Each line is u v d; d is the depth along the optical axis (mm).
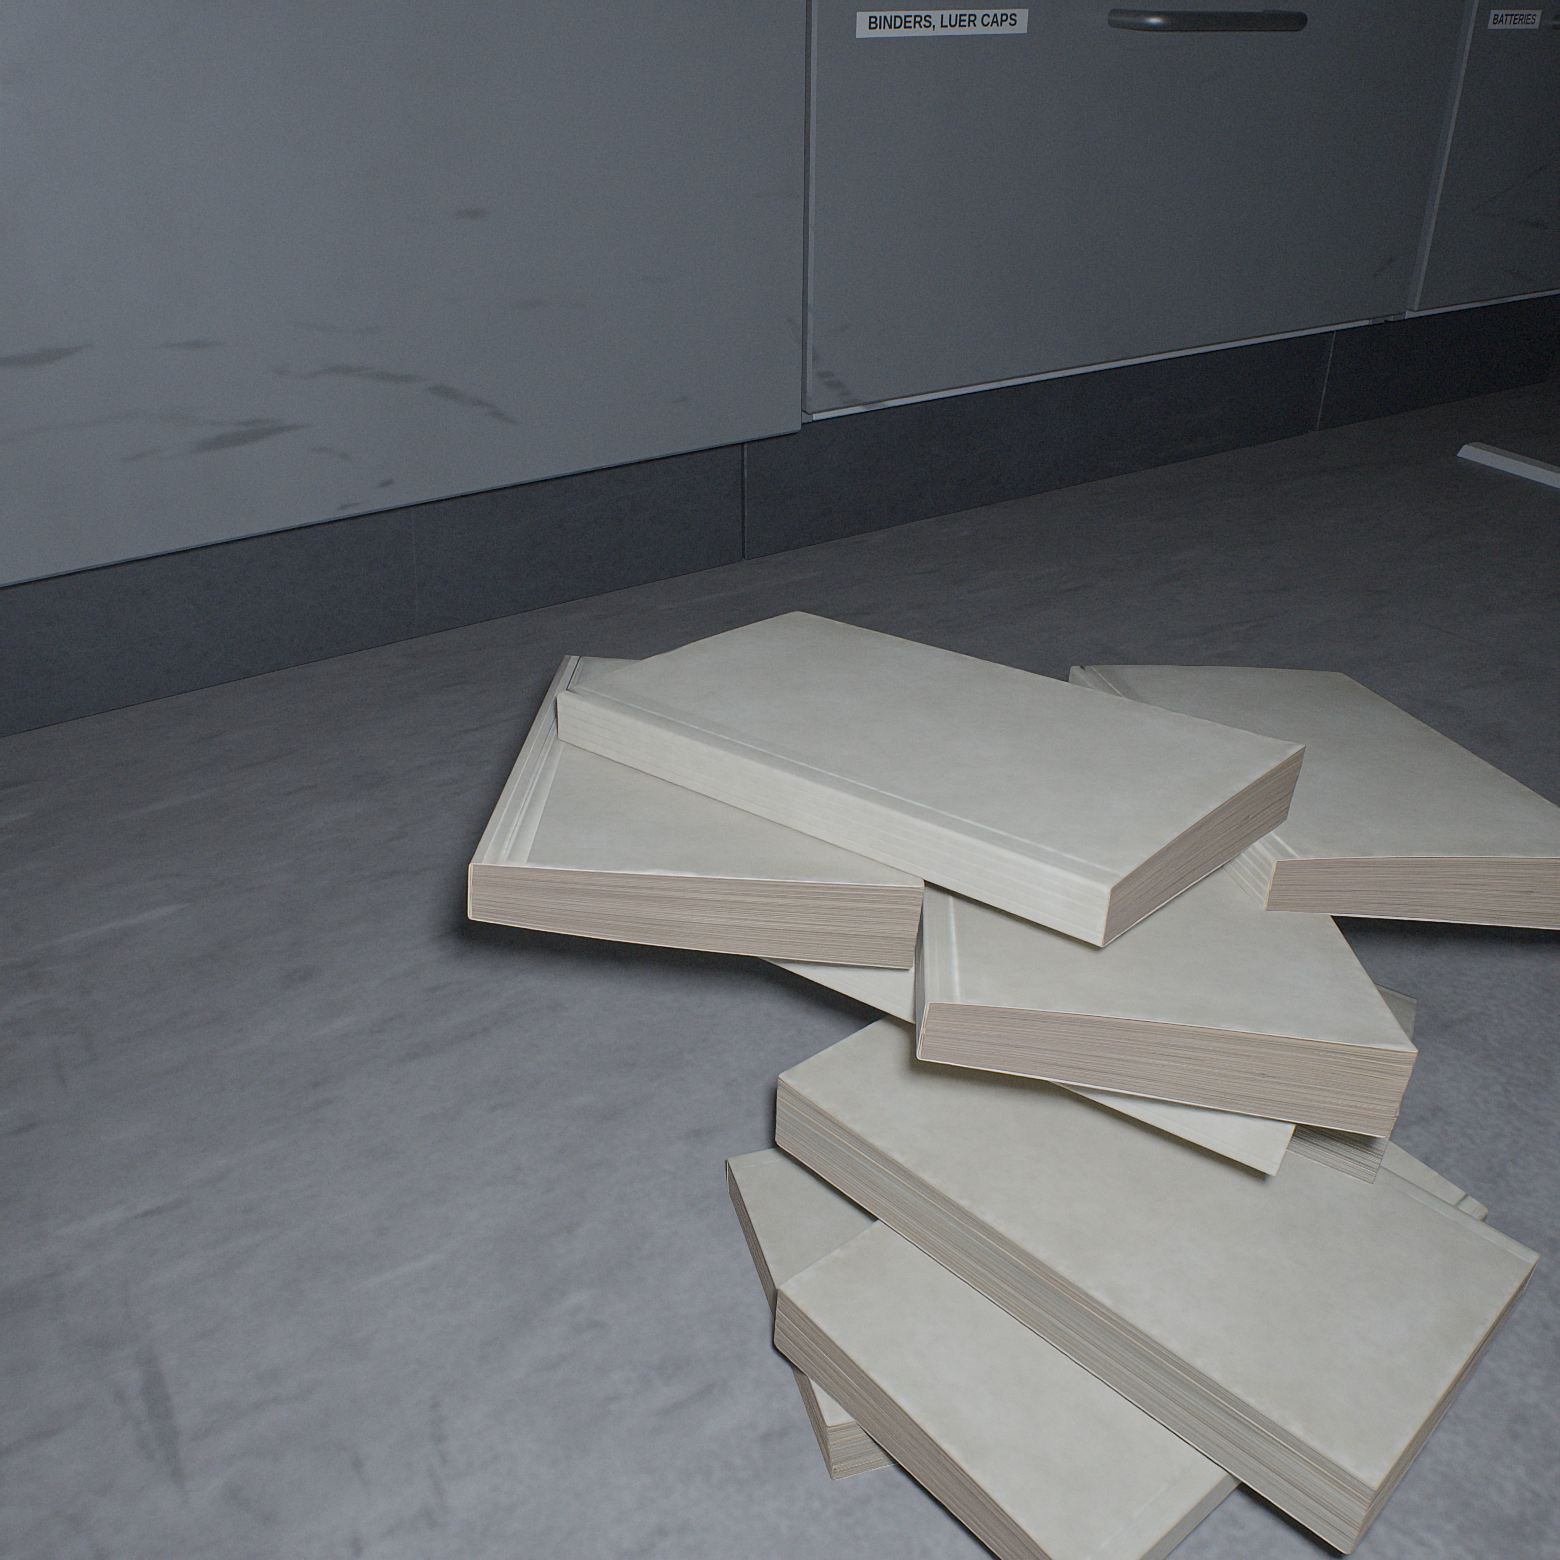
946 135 771
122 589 708
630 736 391
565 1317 409
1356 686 516
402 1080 495
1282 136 905
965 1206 355
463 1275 422
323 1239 433
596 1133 473
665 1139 471
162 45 556
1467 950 560
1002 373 866
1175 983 322
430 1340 402
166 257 591
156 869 606
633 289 713
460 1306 412
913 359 825
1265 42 863
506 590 826
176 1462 367
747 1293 417
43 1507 354
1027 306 853
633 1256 429
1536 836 382
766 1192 429
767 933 338
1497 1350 397
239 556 733
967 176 790
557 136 658
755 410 783
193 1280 419
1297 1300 336
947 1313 359
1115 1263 342
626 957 556
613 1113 482
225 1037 513
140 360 604
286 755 692
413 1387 388
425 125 624
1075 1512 314
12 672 696
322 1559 345
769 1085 494
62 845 622
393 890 594
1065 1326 342
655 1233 437
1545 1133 472
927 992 312
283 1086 492
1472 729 719
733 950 340
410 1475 365
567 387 717
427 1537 350
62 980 541
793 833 359
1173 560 914
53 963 550
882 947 340
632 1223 440
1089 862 313
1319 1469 299
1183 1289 336
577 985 541
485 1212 443
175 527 643
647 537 862
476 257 663
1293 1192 372
